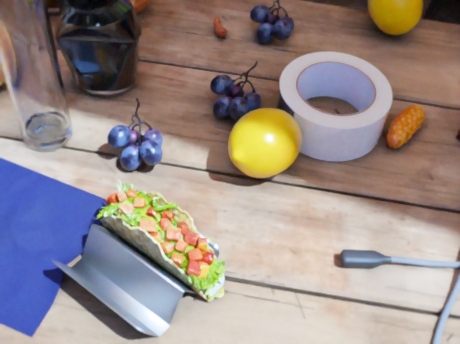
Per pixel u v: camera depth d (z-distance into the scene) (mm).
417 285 529
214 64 706
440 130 652
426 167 617
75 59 635
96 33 603
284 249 548
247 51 723
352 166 614
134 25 614
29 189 579
